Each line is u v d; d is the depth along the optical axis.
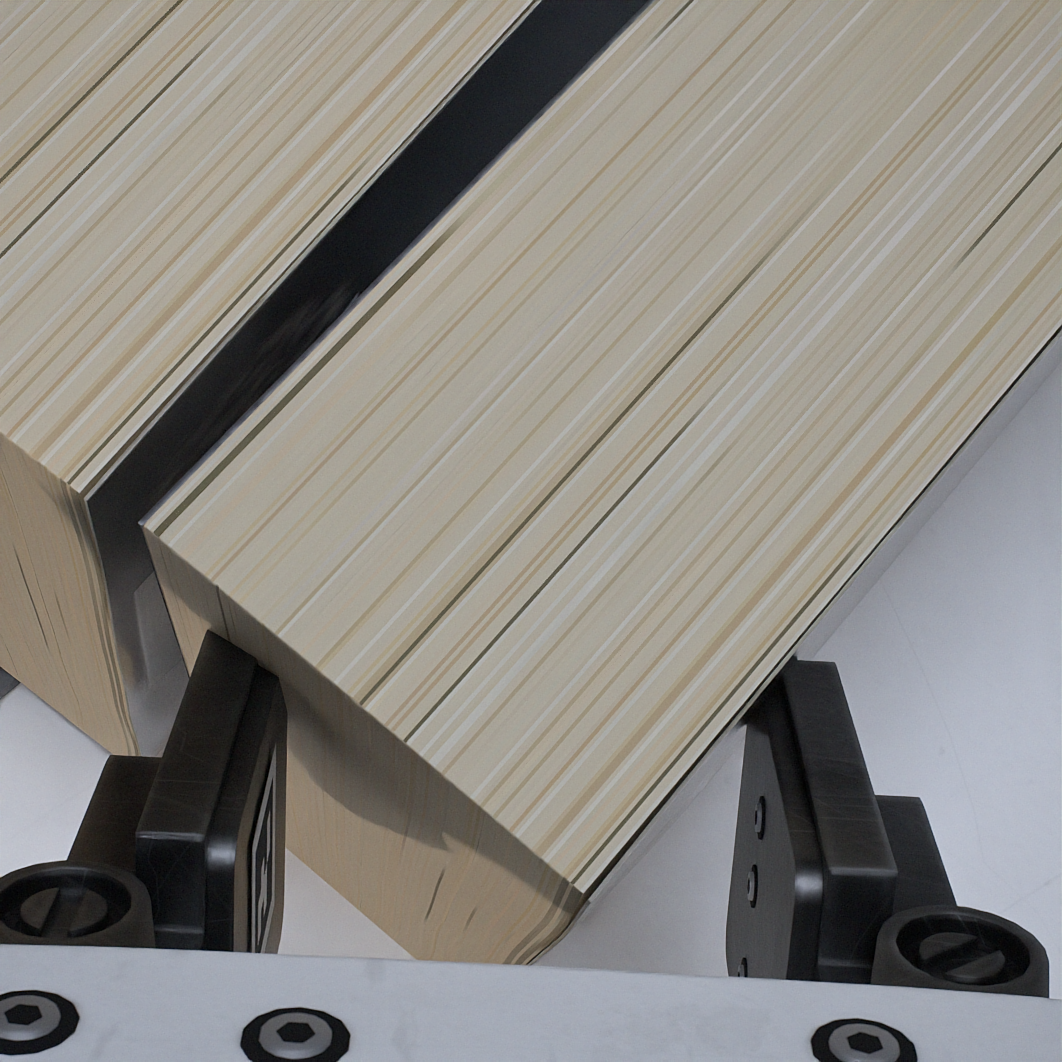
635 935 0.277
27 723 0.281
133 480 0.182
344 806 0.219
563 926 0.187
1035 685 0.290
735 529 0.181
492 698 0.175
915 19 0.198
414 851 0.211
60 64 0.187
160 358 0.179
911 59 0.197
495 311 0.187
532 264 0.188
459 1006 0.120
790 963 0.166
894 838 0.183
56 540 0.194
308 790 0.227
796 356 0.187
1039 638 0.292
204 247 0.182
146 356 0.179
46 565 0.206
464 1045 0.117
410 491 0.181
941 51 0.197
